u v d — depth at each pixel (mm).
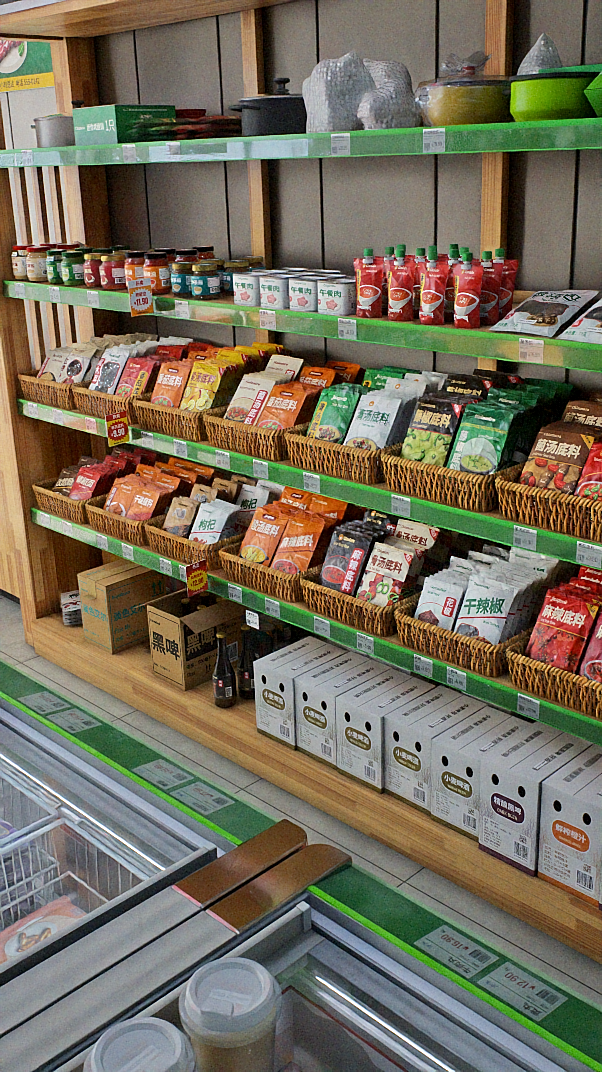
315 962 1246
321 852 1380
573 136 1941
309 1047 1332
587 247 2481
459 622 2527
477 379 2531
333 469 2634
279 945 1258
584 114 2017
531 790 2359
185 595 3456
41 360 3714
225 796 1532
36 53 3816
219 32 3150
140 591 3615
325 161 2985
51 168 3600
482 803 2479
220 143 2605
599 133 1904
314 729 2890
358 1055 1260
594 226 2455
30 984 1177
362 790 2776
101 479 3612
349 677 2890
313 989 1275
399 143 2223
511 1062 1092
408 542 2760
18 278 3484
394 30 2709
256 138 2514
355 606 2688
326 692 2814
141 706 3467
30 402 3581
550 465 2273
